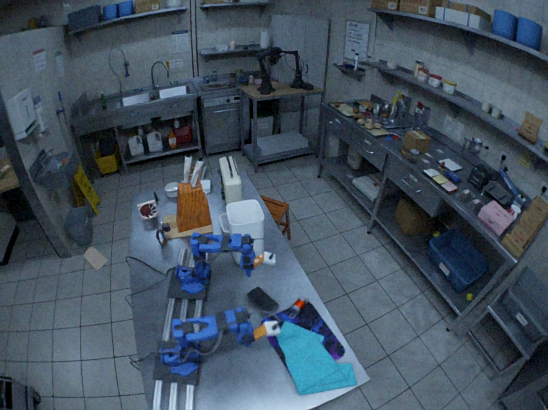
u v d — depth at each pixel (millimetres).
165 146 3371
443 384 1275
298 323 876
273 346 803
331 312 1841
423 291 1948
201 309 898
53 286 1746
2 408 535
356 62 2836
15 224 2125
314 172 3318
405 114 2315
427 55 2007
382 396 1288
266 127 3675
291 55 3288
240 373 720
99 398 1115
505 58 1295
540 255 1301
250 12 3130
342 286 2028
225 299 948
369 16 2505
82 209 2224
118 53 2760
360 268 2170
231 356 767
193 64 3290
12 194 1980
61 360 1244
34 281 1729
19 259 1878
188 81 3386
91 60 2634
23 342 1225
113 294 1818
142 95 3082
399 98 2250
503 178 1454
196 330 814
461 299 1588
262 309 898
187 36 3020
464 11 1265
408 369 1422
